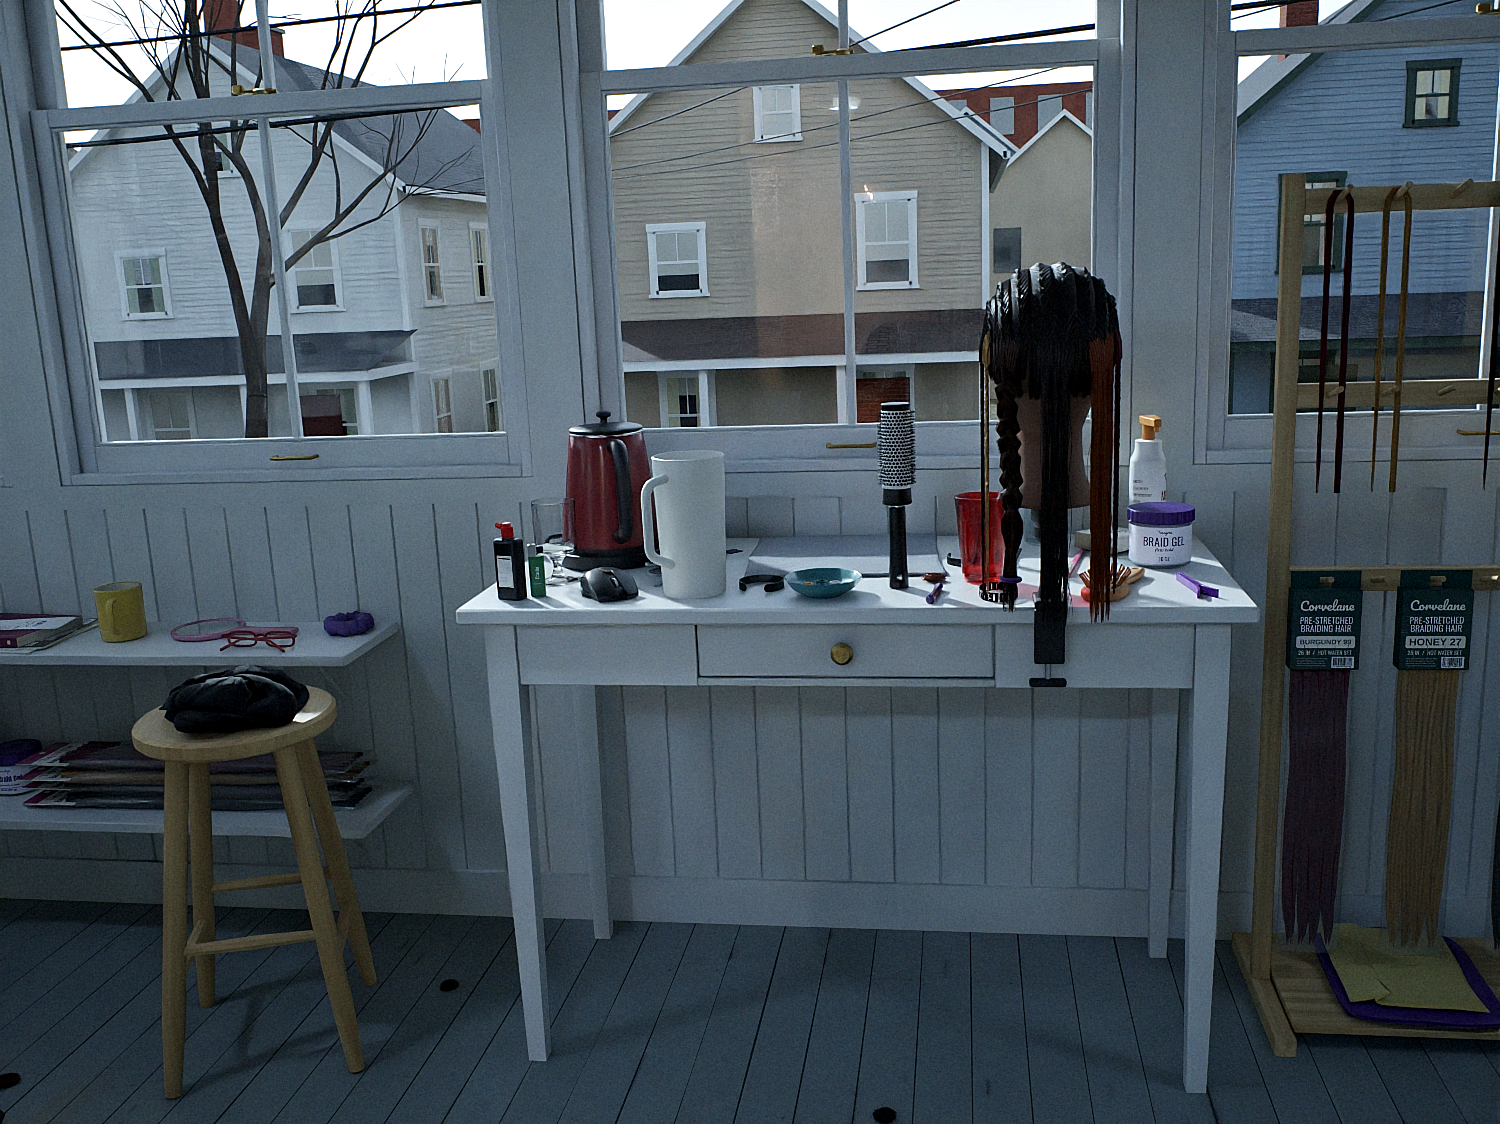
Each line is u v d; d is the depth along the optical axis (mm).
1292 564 2233
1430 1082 1947
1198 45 2086
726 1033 2155
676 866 2521
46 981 2404
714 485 1892
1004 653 1849
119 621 2417
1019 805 2394
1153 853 2288
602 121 2290
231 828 2381
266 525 2492
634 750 2480
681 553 1901
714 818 2486
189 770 2158
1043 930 2428
